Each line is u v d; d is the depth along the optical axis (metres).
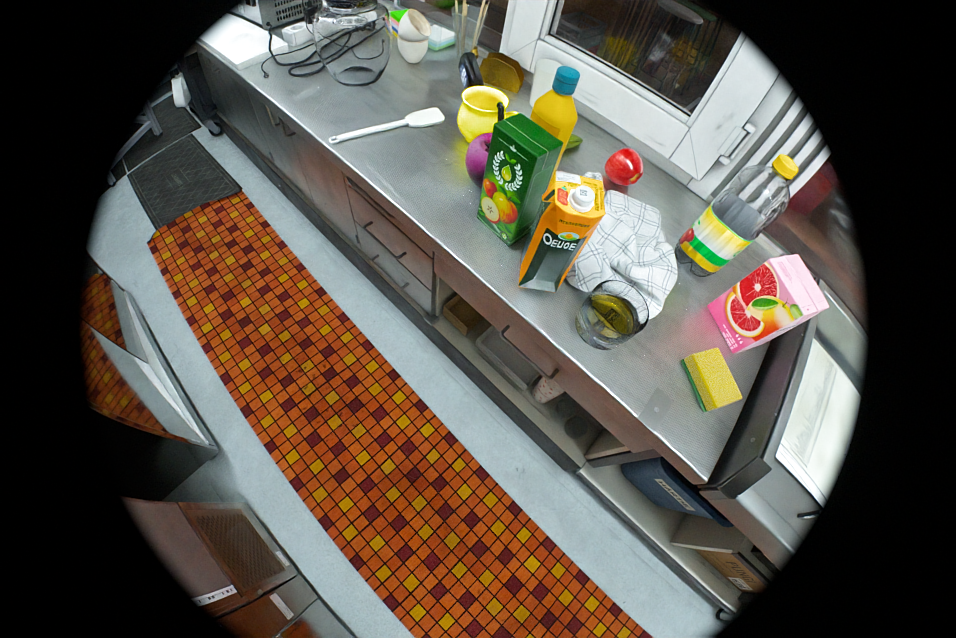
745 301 0.549
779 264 0.494
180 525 0.599
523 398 1.155
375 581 0.981
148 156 1.636
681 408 0.535
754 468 0.441
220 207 1.527
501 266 0.614
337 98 0.782
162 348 1.205
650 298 0.604
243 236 1.471
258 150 1.527
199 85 1.514
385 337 1.350
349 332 1.335
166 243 1.404
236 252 1.430
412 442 1.185
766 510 0.448
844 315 0.601
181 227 1.451
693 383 0.549
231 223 1.495
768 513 0.446
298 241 1.499
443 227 0.637
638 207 0.711
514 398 1.151
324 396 1.215
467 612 0.973
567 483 1.190
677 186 0.792
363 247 1.284
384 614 0.945
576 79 0.510
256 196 1.587
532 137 0.481
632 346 0.574
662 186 0.782
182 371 1.181
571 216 0.430
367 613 0.940
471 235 0.637
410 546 1.040
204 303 1.307
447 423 1.233
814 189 2.389
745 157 0.665
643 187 0.769
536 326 0.568
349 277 1.450
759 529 0.453
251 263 1.416
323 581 0.963
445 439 1.203
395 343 1.344
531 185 0.511
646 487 0.994
